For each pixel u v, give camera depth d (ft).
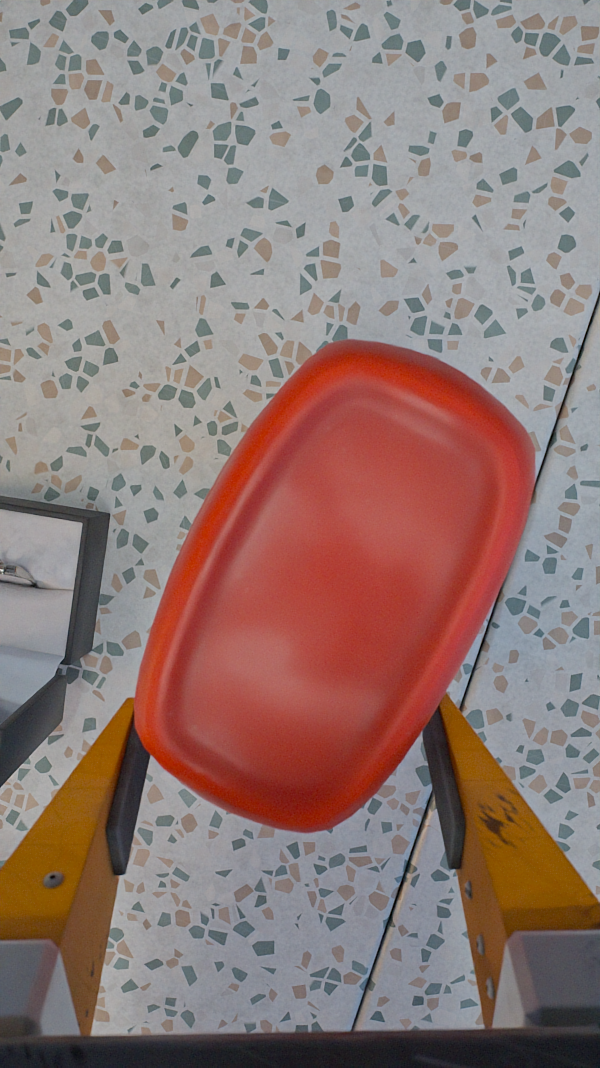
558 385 0.925
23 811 1.013
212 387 0.951
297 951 1.006
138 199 0.937
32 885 0.377
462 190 0.913
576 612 0.946
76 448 0.968
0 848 1.019
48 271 0.951
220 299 0.941
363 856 0.989
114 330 0.952
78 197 0.941
